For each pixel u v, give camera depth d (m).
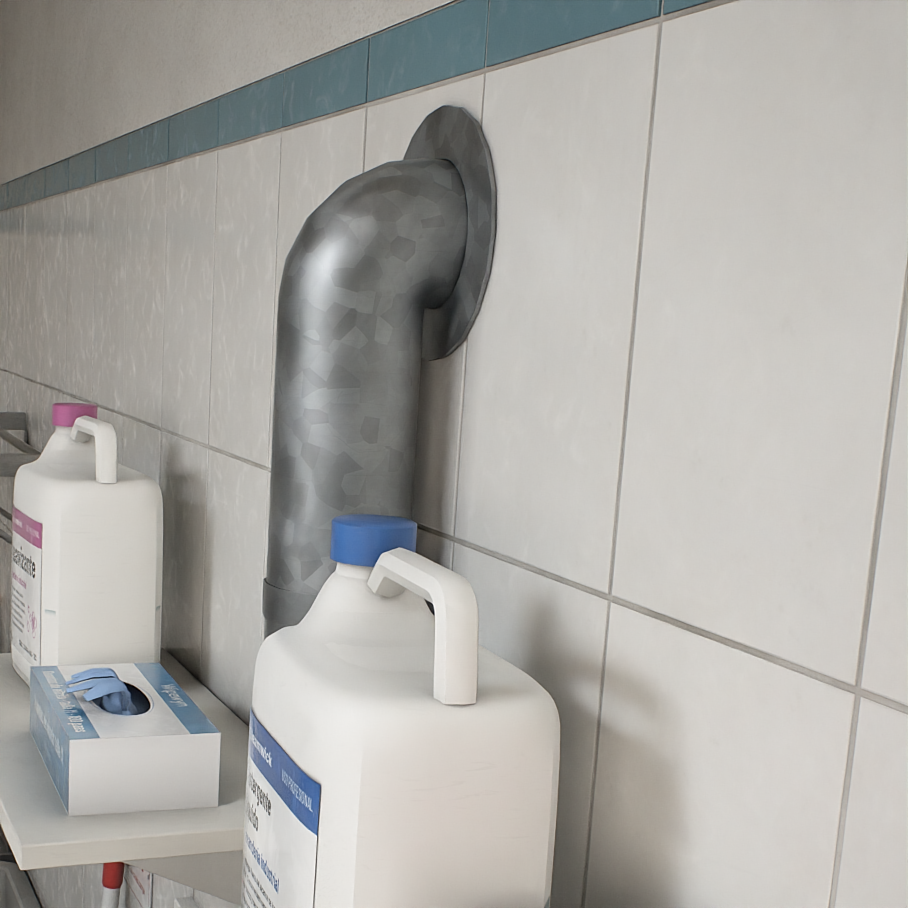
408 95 1.040
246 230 1.393
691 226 0.724
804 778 0.655
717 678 0.713
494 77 0.915
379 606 0.782
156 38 1.690
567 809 0.852
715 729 0.716
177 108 1.612
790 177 0.654
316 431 0.953
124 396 1.888
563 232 0.840
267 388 1.346
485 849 0.695
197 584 1.585
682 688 0.741
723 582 0.707
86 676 1.255
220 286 1.478
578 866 0.842
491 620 0.937
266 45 1.324
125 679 1.321
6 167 2.754
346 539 0.788
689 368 0.729
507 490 0.912
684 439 0.734
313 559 0.968
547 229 0.857
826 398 0.635
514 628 0.908
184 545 1.632
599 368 0.807
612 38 0.787
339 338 0.937
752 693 0.688
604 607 0.809
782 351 0.662
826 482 0.636
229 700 1.483
